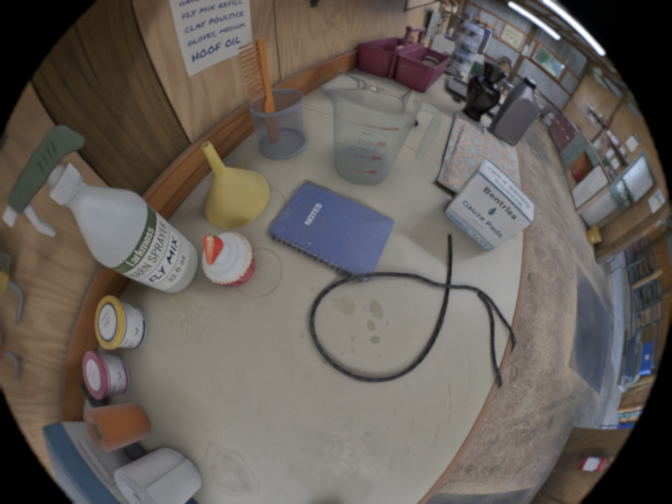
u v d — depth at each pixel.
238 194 0.274
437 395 0.225
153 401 0.202
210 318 0.253
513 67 2.276
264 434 0.205
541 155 1.898
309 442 0.204
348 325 0.257
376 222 0.294
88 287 0.186
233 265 0.226
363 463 0.193
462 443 0.194
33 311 0.077
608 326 0.967
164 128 0.212
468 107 0.429
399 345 0.249
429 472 0.180
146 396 0.203
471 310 0.265
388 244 0.296
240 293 0.267
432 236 0.303
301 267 0.281
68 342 0.151
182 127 0.244
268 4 0.167
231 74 0.246
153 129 0.196
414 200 0.325
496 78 0.292
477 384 0.227
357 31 0.399
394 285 0.276
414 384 0.232
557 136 2.027
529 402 0.855
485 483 0.639
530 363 0.965
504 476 0.625
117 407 0.151
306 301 0.266
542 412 0.798
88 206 0.100
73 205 0.086
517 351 1.005
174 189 0.282
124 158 0.178
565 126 1.691
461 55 0.581
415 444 0.201
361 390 0.230
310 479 0.182
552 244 1.321
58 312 0.131
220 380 0.226
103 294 0.213
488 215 0.248
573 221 1.485
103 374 0.154
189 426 0.197
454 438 0.199
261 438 0.202
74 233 0.144
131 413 0.164
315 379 0.234
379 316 0.262
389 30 0.515
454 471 0.735
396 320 0.260
